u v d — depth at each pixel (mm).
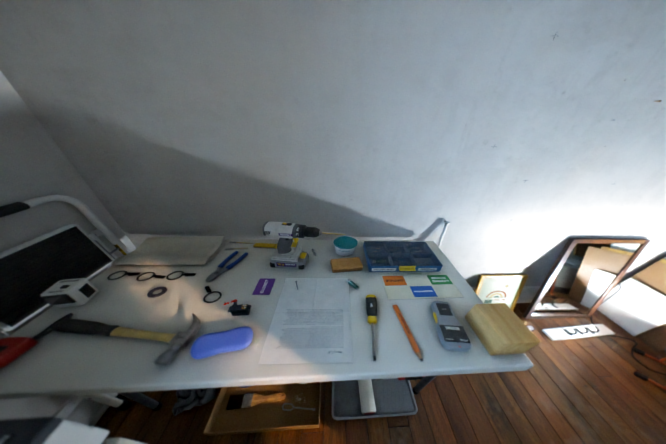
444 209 951
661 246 1227
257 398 892
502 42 590
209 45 555
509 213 991
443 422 868
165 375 448
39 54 545
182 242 858
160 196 821
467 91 661
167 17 518
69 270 680
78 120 643
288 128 695
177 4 505
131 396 728
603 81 667
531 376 1050
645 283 1292
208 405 873
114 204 830
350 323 586
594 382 1042
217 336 511
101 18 512
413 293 700
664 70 659
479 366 503
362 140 735
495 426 867
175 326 548
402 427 847
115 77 584
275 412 863
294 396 915
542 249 1174
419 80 634
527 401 953
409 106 677
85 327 510
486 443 819
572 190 930
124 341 506
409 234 1036
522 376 1048
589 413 926
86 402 777
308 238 1009
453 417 885
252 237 983
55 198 653
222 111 652
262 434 804
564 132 763
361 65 602
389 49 584
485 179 866
